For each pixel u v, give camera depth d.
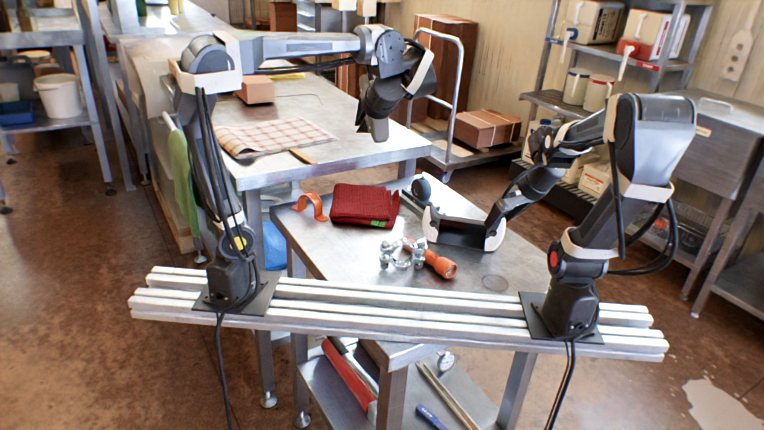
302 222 1.204
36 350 1.840
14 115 2.547
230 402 1.706
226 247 0.798
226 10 7.099
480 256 1.127
